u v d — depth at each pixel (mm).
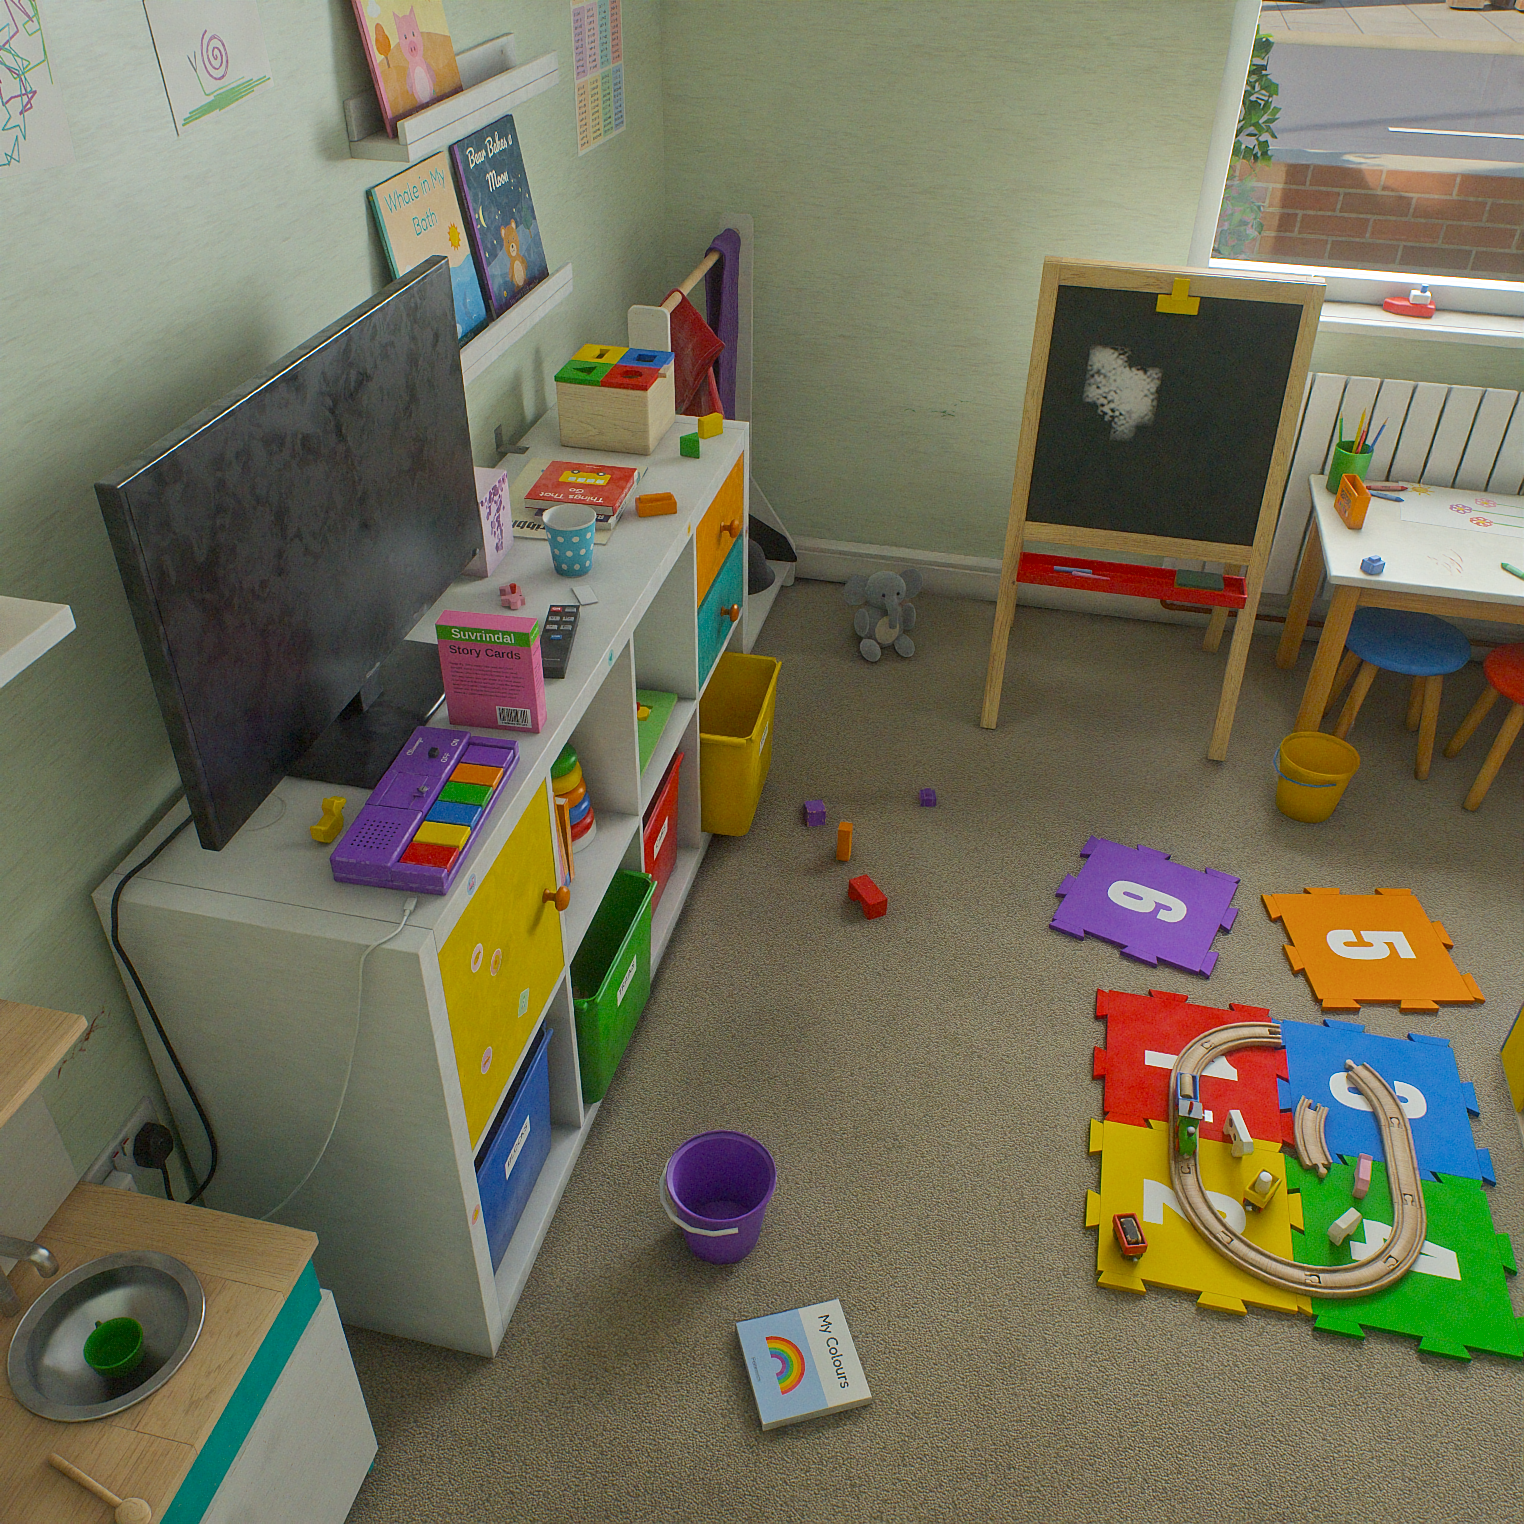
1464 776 3007
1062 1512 1730
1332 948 2547
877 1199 2102
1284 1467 1780
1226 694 2976
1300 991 2472
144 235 1459
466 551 1981
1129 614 3540
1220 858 2770
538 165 2459
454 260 2115
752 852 2765
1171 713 3191
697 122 3100
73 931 1511
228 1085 1647
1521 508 2996
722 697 2887
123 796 1563
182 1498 1283
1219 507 2836
